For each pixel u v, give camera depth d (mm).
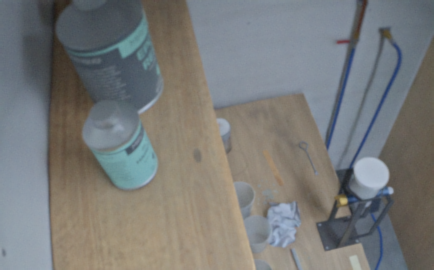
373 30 1254
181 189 494
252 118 1434
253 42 1209
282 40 1229
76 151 510
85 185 496
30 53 487
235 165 1378
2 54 404
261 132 1417
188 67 551
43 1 568
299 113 1443
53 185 496
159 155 508
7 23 429
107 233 478
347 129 1879
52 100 537
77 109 531
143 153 447
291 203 1332
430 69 1423
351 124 1843
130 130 404
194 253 472
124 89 470
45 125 520
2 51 405
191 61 554
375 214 2313
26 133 450
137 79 468
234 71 1326
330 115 1734
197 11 1024
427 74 1458
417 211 1932
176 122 522
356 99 1655
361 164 944
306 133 1418
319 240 1308
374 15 1182
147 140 451
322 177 1370
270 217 1276
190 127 520
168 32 574
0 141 378
